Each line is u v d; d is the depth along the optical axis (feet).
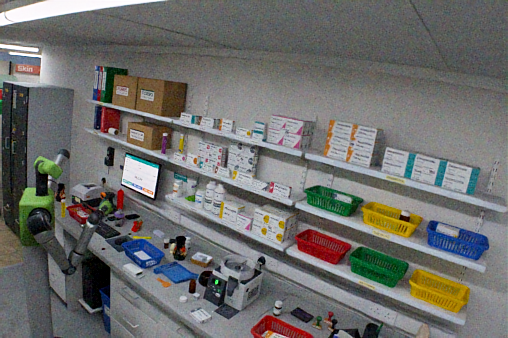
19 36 8.995
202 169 6.877
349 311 5.905
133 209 9.548
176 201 7.387
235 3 3.040
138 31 5.844
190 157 7.095
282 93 6.446
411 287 4.690
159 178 8.225
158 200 8.729
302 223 6.418
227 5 3.160
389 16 2.570
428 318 5.064
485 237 4.409
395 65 5.008
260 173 6.903
